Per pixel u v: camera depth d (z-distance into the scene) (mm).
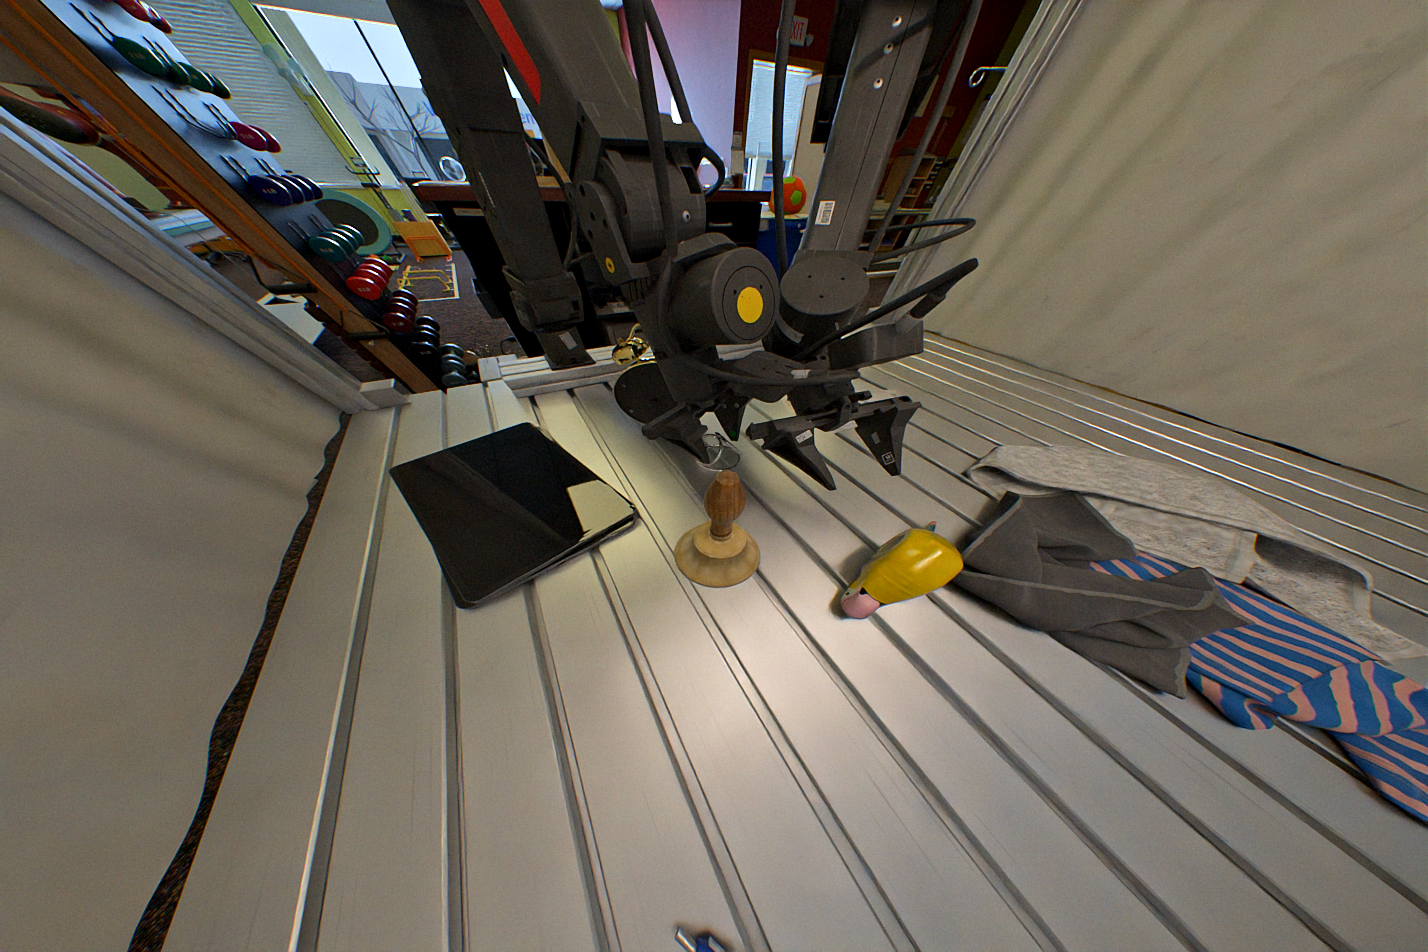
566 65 145
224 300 298
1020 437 421
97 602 169
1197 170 383
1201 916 145
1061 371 569
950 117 4992
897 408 252
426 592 249
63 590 162
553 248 329
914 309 167
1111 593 228
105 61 592
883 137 226
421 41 196
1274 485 361
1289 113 331
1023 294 560
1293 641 218
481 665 213
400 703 197
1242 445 418
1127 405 490
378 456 367
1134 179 418
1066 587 242
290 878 147
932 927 141
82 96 604
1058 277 515
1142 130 401
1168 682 207
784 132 7004
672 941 137
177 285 283
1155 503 291
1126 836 162
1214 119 359
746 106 3932
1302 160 332
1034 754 185
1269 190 352
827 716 196
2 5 524
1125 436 428
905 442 407
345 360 2156
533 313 380
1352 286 342
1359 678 199
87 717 152
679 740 194
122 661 167
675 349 219
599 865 158
